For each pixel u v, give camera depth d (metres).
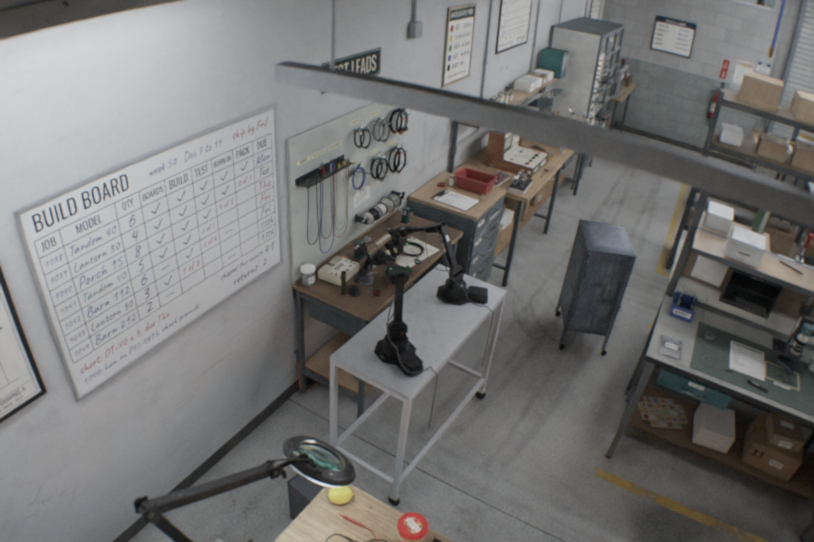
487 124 0.971
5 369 1.940
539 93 6.222
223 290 2.877
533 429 3.598
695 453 3.352
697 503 3.027
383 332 3.013
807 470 2.923
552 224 5.949
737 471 3.196
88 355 2.270
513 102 4.928
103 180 2.053
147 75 2.055
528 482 3.247
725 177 0.762
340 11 2.868
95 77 1.873
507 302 4.770
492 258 4.725
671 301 3.262
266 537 2.953
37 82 1.695
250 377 3.371
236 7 2.286
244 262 2.942
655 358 2.830
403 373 2.754
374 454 3.449
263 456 3.425
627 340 4.341
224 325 2.997
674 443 3.436
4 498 2.103
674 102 8.049
